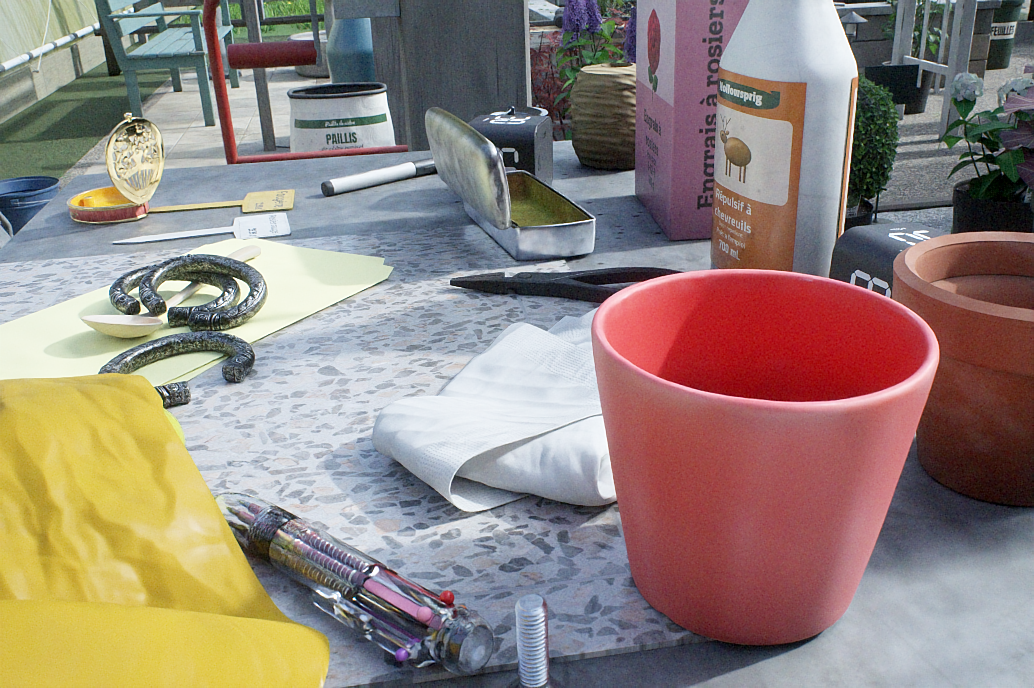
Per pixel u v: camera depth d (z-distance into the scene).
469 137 0.645
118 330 0.541
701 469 0.282
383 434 0.420
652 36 0.716
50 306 0.623
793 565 0.295
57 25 7.671
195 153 5.184
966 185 3.041
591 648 0.319
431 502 0.401
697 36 0.651
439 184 0.877
